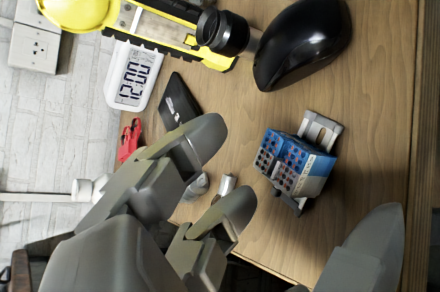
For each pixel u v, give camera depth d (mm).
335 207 220
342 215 215
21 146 617
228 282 918
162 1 283
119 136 702
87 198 383
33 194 621
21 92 616
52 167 649
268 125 291
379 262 88
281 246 258
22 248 619
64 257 98
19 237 616
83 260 93
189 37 305
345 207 214
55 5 243
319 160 206
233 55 298
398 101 192
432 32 193
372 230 100
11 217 608
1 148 598
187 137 158
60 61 657
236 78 344
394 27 200
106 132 713
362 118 211
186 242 171
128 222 105
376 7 212
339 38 216
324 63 234
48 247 645
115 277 86
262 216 282
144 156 149
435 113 196
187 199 362
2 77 598
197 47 320
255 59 274
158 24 287
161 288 98
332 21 216
